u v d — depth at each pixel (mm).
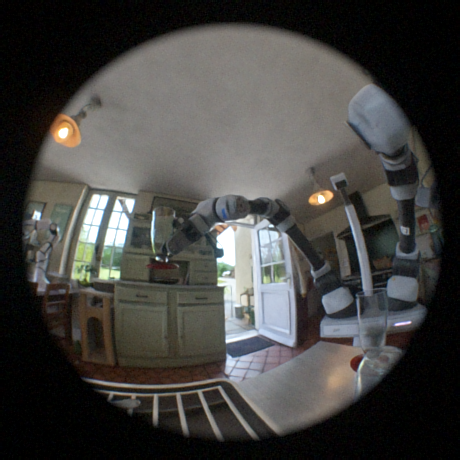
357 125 95
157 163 1534
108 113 743
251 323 2758
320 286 592
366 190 1991
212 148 1424
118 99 662
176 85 709
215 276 1787
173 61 512
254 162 1652
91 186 1630
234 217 377
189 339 1245
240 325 2760
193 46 430
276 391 122
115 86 543
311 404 80
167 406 81
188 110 956
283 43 400
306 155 1478
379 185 1758
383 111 59
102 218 1686
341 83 575
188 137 1249
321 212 2966
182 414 67
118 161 1347
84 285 1157
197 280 1667
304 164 1630
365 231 1895
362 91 67
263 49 466
